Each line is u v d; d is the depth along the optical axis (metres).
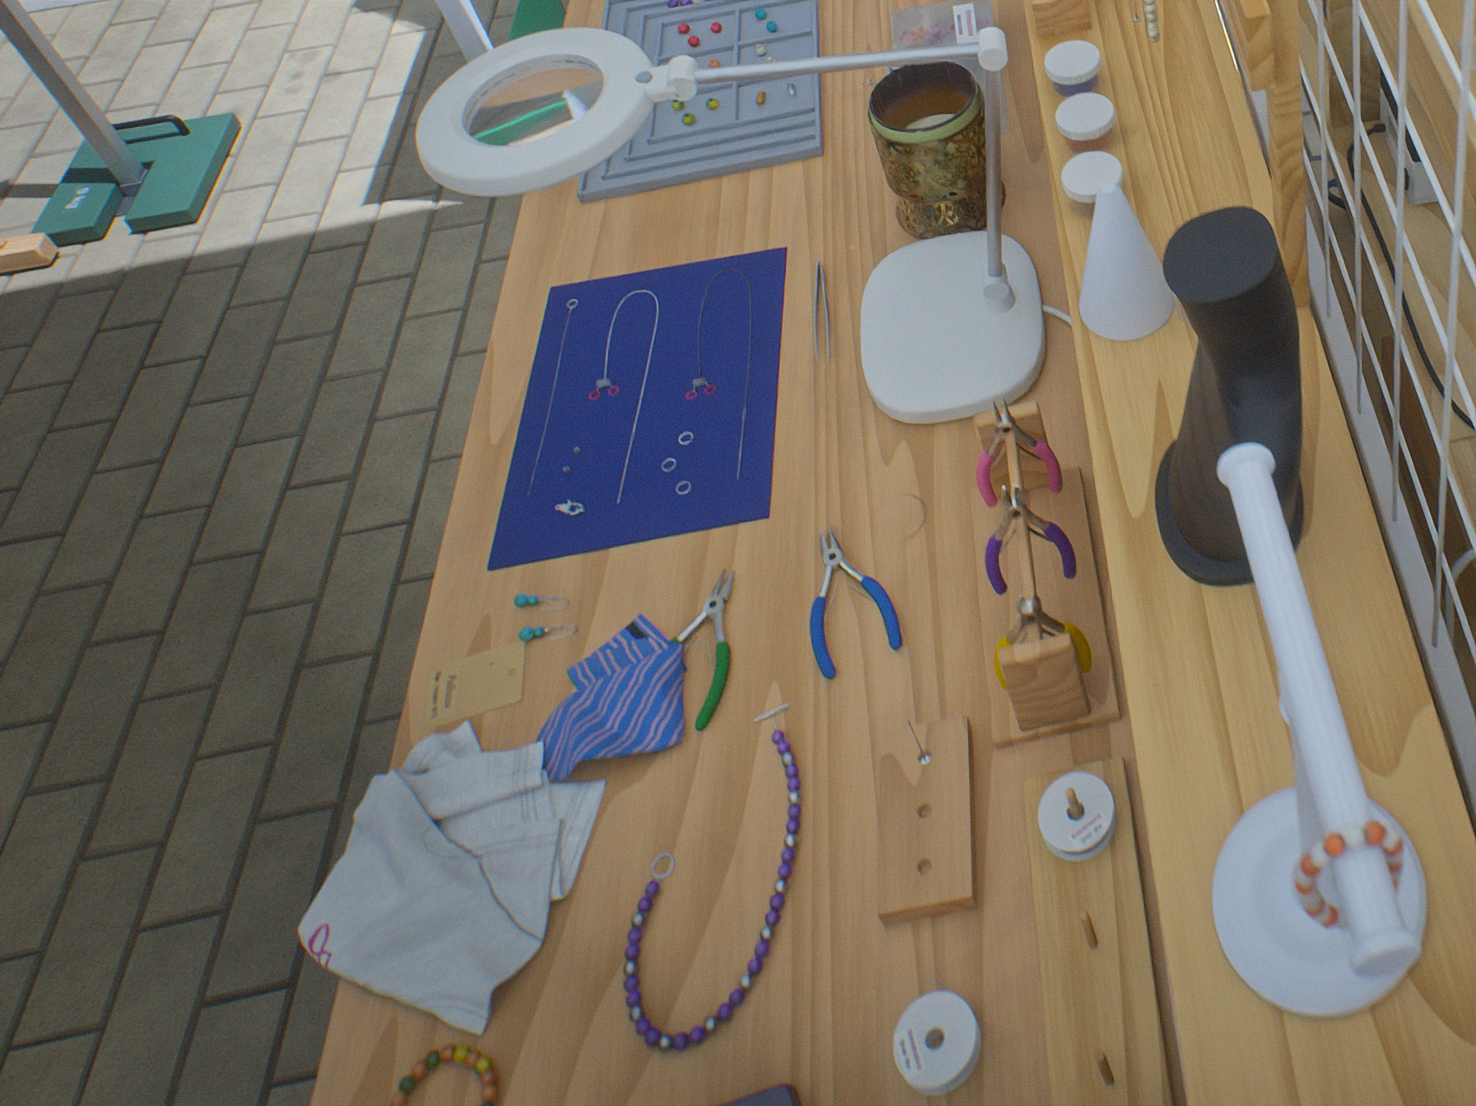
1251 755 0.825
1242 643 0.875
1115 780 1.005
